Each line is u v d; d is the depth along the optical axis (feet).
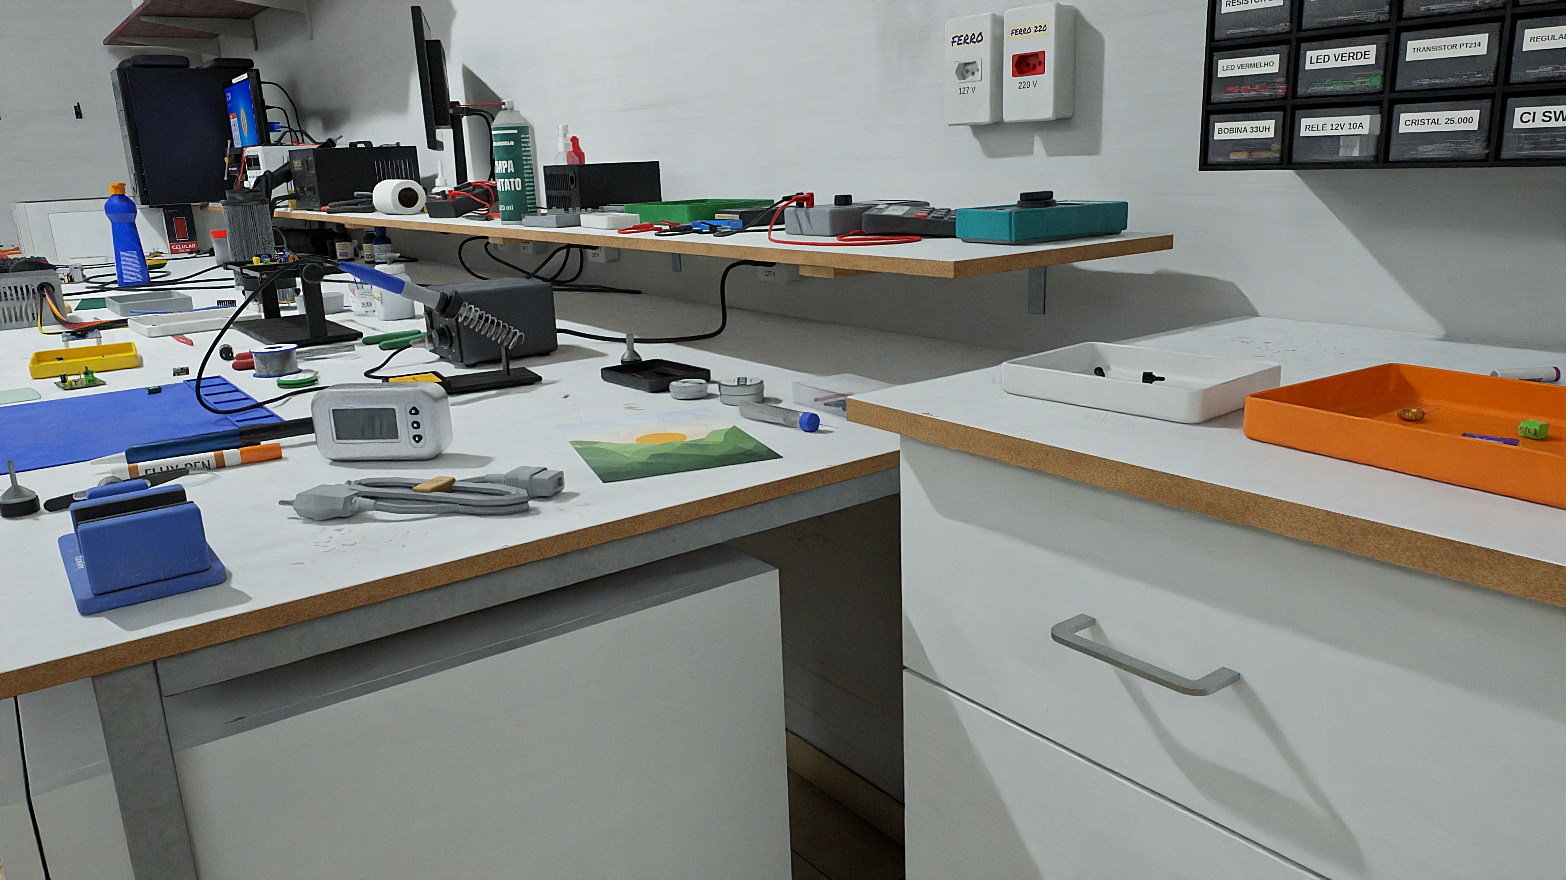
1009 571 2.376
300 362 4.701
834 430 3.194
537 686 2.666
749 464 2.879
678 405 3.597
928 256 3.098
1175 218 3.632
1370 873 1.826
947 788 2.681
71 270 9.047
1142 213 3.730
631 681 2.826
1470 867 1.691
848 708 5.661
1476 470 1.713
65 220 11.177
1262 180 3.368
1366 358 2.753
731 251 3.811
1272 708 1.918
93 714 2.376
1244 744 1.978
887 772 5.488
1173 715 2.093
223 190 11.536
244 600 2.098
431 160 9.071
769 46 5.199
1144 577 2.089
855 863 5.343
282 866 2.375
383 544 2.380
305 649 2.173
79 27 14.805
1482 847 1.671
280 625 2.088
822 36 4.882
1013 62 3.914
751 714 3.088
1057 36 3.756
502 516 2.536
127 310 6.497
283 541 2.425
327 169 8.364
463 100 8.298
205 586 2.166
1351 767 1.819
